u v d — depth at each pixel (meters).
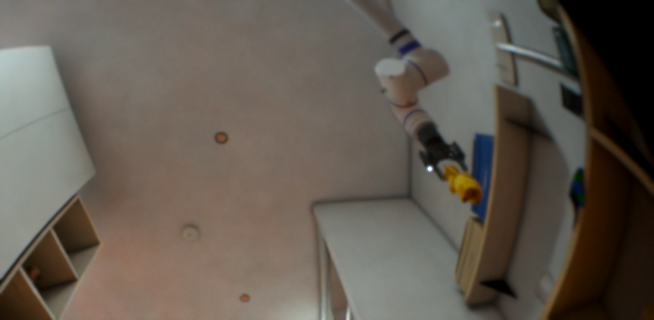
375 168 1.660
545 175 0.473
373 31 0.993
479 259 0.872
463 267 1.022
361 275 1.336
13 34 0.950
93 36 1.108
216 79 1.365
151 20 1.072
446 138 1.067
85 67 1.260
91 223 1.633
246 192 1.881
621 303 0.203
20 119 0.960
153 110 1.506
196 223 2.059
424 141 0.608
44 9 0.871
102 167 1.765
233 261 2.265
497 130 0.517
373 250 1.442
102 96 1.417
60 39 1.079
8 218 0.971
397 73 0.504
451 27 0.517
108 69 1.290
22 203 1.048
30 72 0.939
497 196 0.679
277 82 1.354
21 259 1.074
